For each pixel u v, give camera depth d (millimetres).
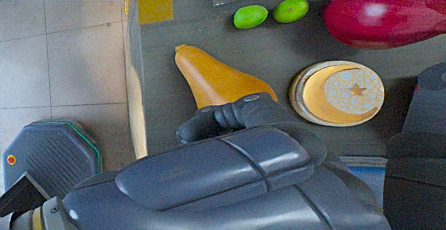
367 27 173
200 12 254
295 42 226
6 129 1232
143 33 276
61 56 1111
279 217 57
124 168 82
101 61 1042
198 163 66
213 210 64
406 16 156
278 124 68
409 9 154
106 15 1030
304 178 58
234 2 243
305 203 57
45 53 1141
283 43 229
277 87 232
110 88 1030
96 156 834
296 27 226
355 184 58
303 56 224
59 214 77
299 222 56
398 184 81
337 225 54
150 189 69
